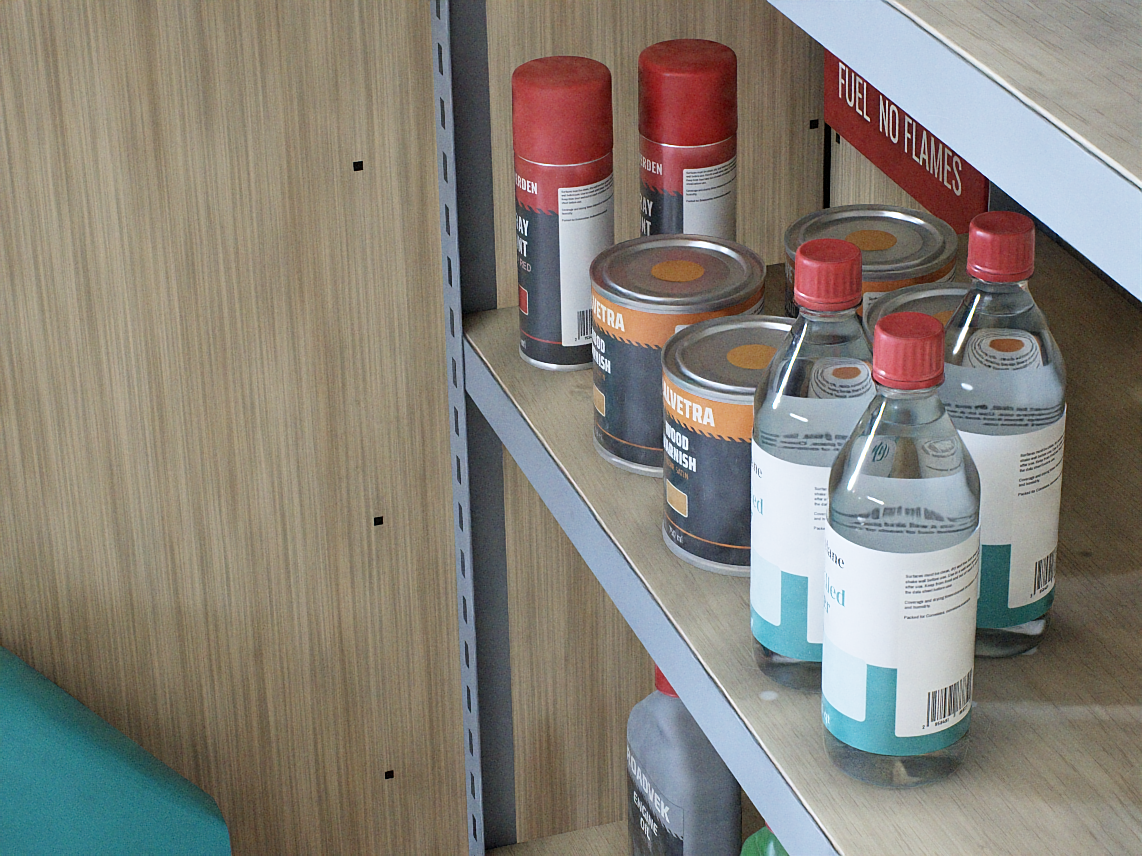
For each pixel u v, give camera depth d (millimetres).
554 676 2631
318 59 2297
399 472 2485
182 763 2542
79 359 2342
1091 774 1486
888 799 1470
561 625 2609
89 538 2416
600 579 1748
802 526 1510
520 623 2593
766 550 1533
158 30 2244
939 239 1801
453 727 2619
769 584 1540
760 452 1512
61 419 2360
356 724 2583
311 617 2520
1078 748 1508
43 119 2245
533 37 2349
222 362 2385
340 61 2304
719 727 1575
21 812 2298
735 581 1667
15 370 2328
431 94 2342
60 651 2453
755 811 2241
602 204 1872
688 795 2000
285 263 2365
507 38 2342
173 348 2365
